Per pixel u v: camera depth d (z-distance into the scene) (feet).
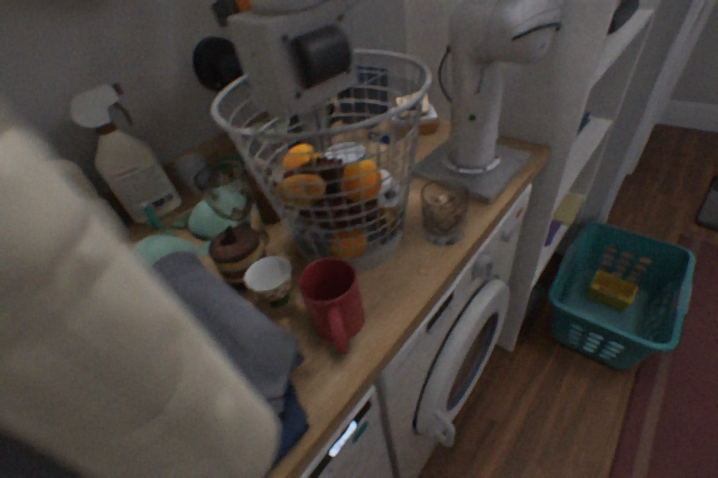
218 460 0.504
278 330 1.525
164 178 2.584
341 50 1.171
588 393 4.257
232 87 1.785
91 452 0.394
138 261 0.416
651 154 7.620
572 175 3.599
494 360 4.670
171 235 2.485
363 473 2.238
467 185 2.458
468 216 2.317
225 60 2.737
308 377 1.628
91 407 0.346
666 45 3.706
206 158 3.037
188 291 1.687
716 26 7.137
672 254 4.683
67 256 0.301
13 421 0.346
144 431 0.399
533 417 4.127
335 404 1.527
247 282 1.804
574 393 4.272
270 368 1.473
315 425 1.473
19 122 2.144
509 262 3.400
